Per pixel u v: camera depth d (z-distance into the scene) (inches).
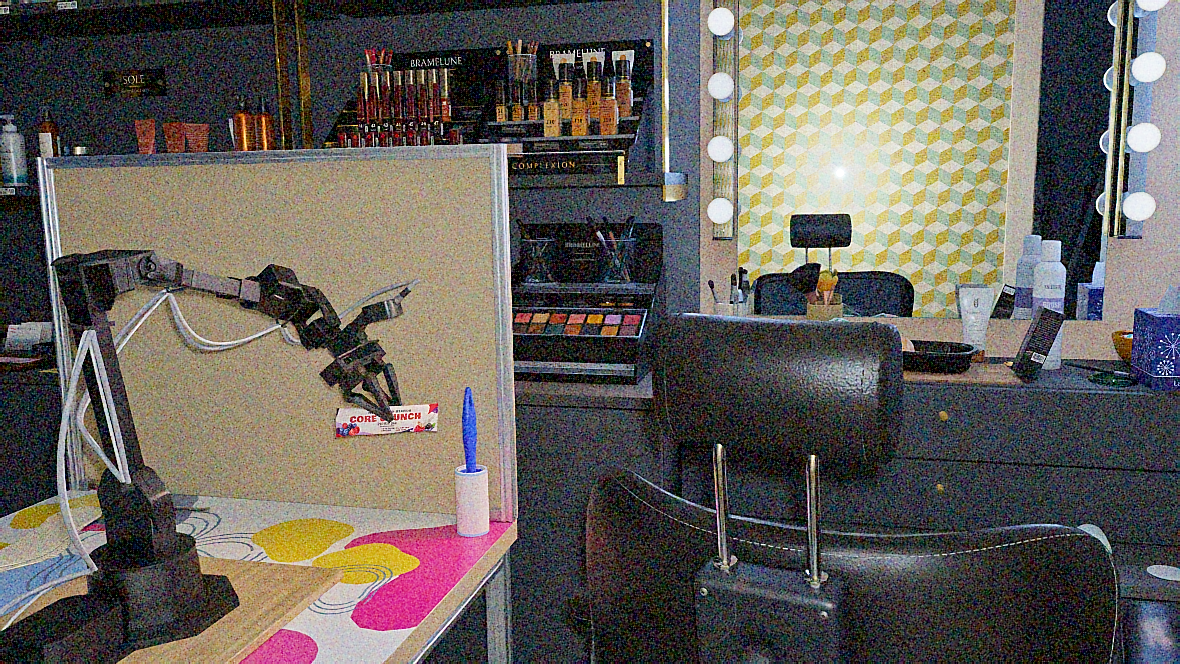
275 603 47.40
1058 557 30.63
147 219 63.83
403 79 77.19
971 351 67.01
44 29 84.95
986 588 30.10
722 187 74.90
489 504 60.73
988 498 64.35
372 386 53.16
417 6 77.38
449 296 59.25
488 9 79.22
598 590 38.94
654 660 36.24
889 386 27.48
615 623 37.89
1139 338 64.08
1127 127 67.21
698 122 76.31
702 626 31.52
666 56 66.44
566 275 78.17
